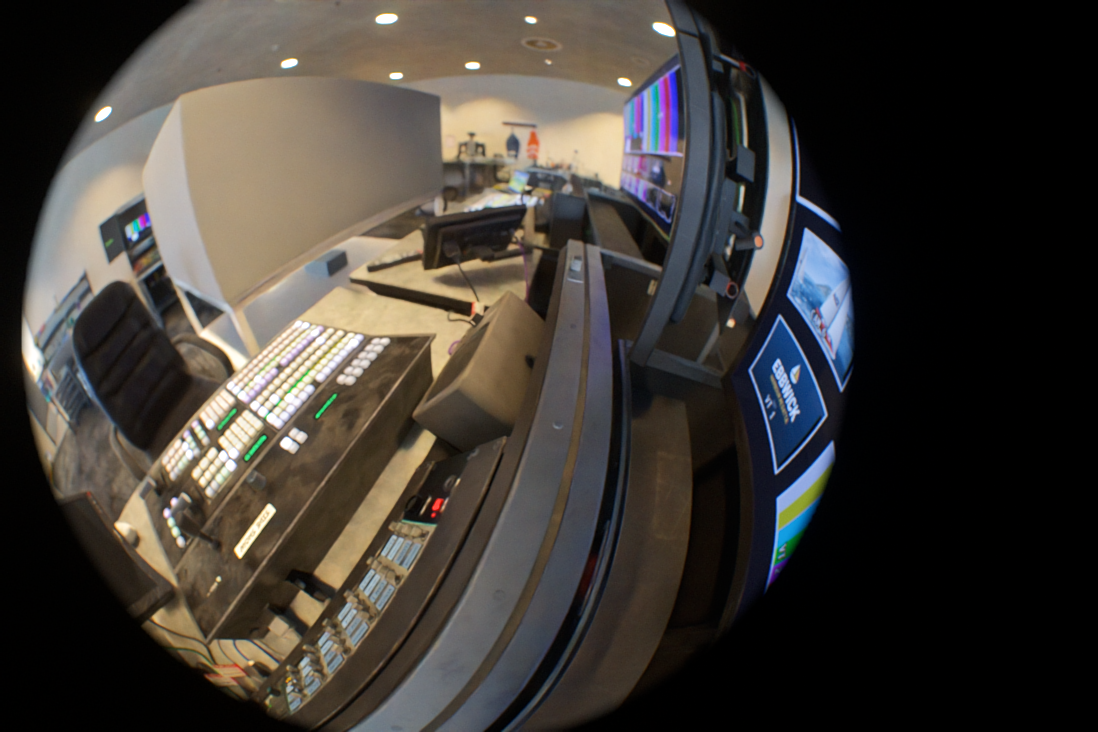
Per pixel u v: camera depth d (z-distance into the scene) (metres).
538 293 1.301
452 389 0.260
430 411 0.300
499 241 0.823
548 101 3.948
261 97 0.566
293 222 0.983
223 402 0.432
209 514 0.241
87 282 1.083
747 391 0.181
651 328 0.234
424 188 1.841
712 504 0.307
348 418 0.354
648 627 0.091
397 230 3.601
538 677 0.070
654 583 0.142
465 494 0.198
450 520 0.183
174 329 2.100
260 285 0.934
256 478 0.274
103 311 0.424
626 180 1.243
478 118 4.858
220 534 0.211
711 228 0.166
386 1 1.027
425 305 0.923
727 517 0.225
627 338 0.788
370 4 1.039
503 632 0.080
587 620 0.103
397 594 0.141
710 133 0.089
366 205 1.365
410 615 0.111
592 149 4.225
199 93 0.337
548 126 4.346
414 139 1.524
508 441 0.215
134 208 1.538
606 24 0.873
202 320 2.184
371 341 0.527
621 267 0.673
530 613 0.087
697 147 0.109
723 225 0.231
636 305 0.711
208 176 0.557
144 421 0.585
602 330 0.270
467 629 0.083
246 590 0.143
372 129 1.167
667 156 0.571
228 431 0.371
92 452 0.681
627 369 0.315
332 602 0.184
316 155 0.944
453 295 0.828
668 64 0.286
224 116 0.486
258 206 0.800
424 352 0.443
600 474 0.152
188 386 0.859
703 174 0.119
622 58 1.533
